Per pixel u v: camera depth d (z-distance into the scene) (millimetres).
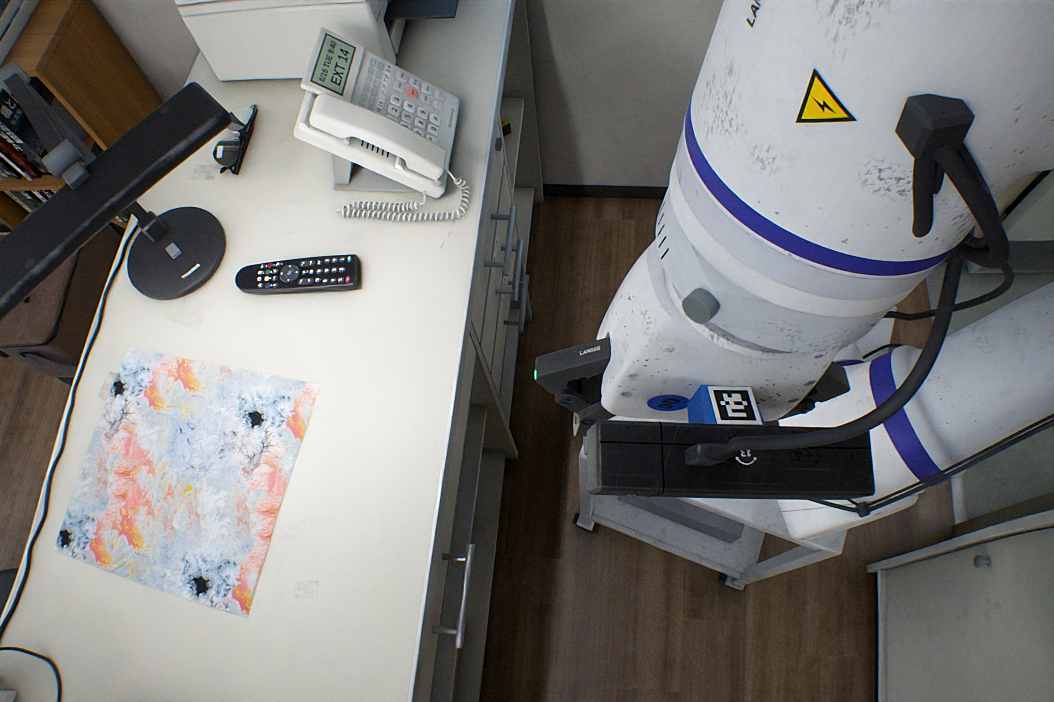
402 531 861
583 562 1700
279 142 1141
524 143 1890
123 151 615
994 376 614
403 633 812
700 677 1569
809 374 300
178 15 1585
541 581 1692
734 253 208
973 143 145
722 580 1598
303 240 1056
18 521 1879
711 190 202
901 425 672
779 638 1584
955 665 1161
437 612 931
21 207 2142
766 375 296
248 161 1131
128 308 1038
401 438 911
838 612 1592
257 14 1054
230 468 916
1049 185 1507
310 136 944
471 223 1039
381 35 1093
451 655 1220
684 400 319
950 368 652
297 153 1128
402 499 878
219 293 1031
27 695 816
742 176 188
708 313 217
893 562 1469
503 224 1332
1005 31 122
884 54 137
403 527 863
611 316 320
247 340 994
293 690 796
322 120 920
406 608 824
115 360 1003
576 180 2068
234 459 921
